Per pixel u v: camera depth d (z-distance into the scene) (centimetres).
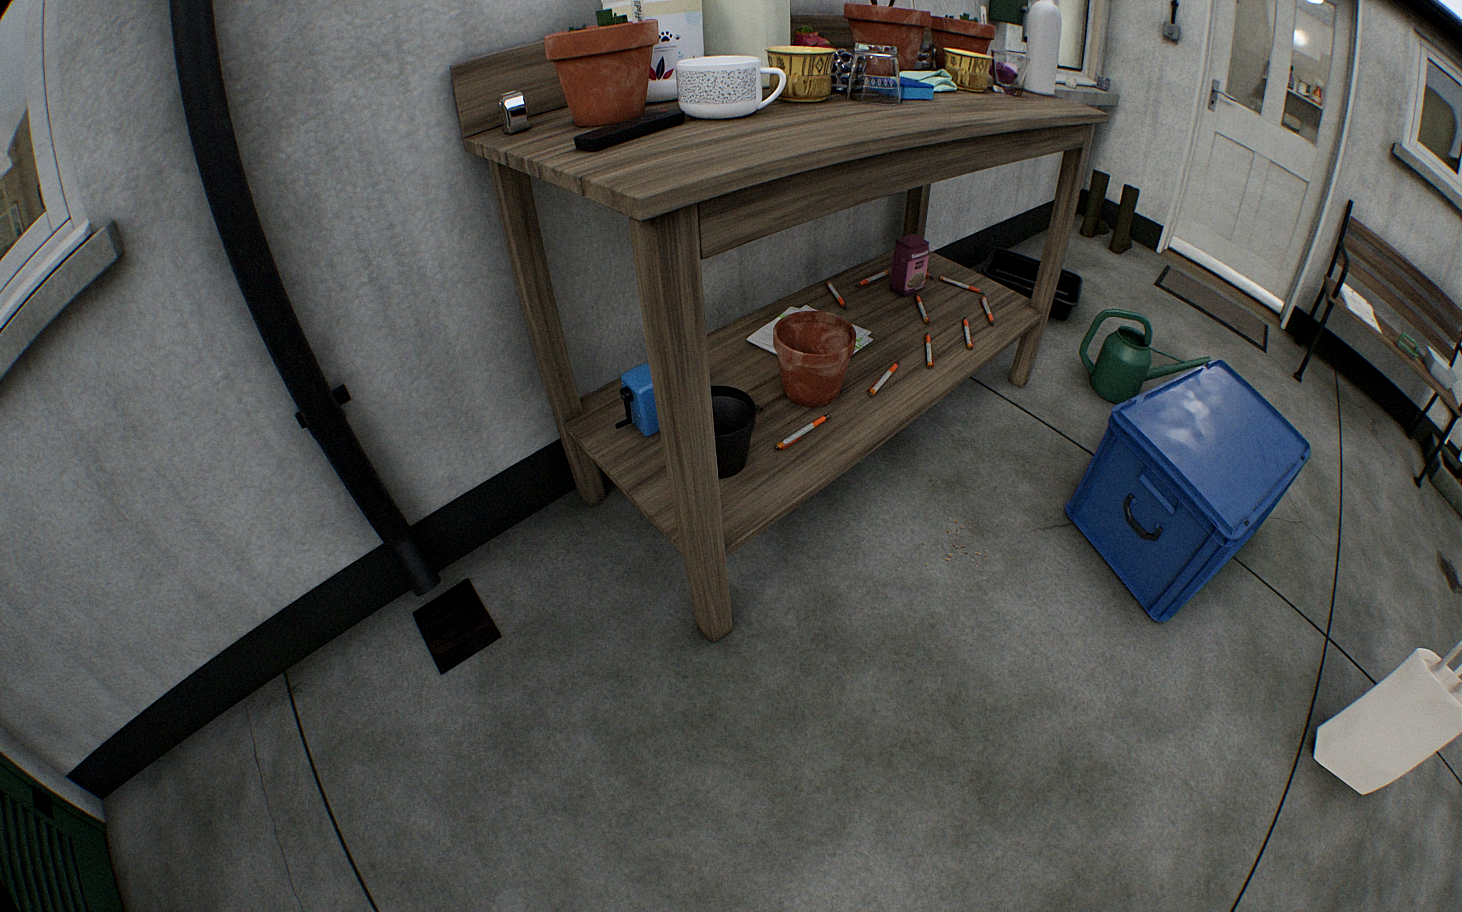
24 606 31.7
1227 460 93.4
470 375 100.4
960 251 200.9
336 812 73.9
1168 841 67.3
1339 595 95.9
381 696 94.2
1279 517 118.7
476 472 112.8
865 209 152.0
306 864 63.6
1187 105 185.0
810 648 105.7
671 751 91.2
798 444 107.1
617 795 84.9
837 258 155.8
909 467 138.2
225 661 80.4
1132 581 108.6
